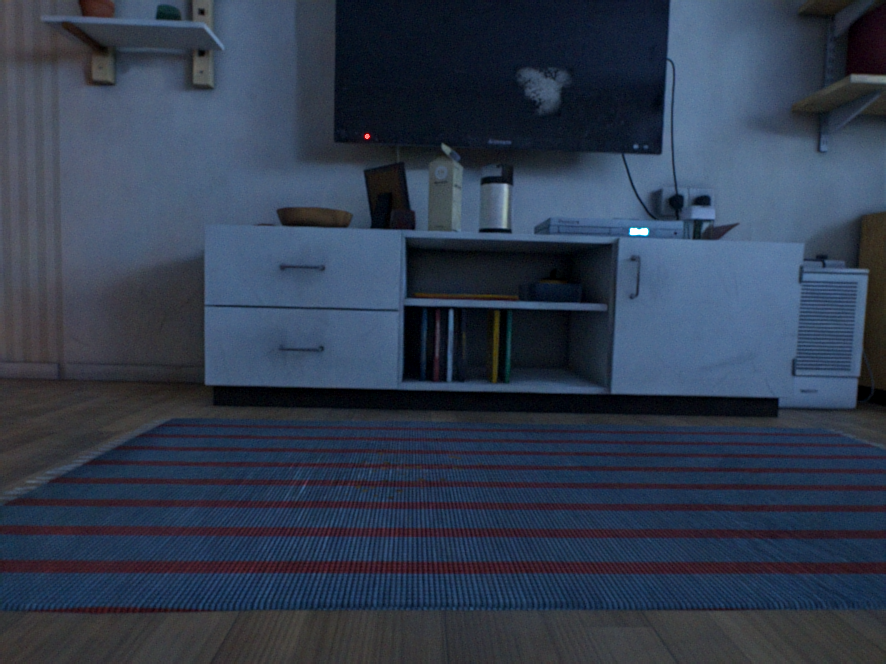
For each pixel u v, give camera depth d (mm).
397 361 1398
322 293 1379
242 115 1743
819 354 1610
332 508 769
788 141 1808
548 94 1623
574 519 755
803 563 645
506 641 490
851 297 1601
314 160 1760
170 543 650
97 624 498
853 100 1676
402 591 560
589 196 1798
